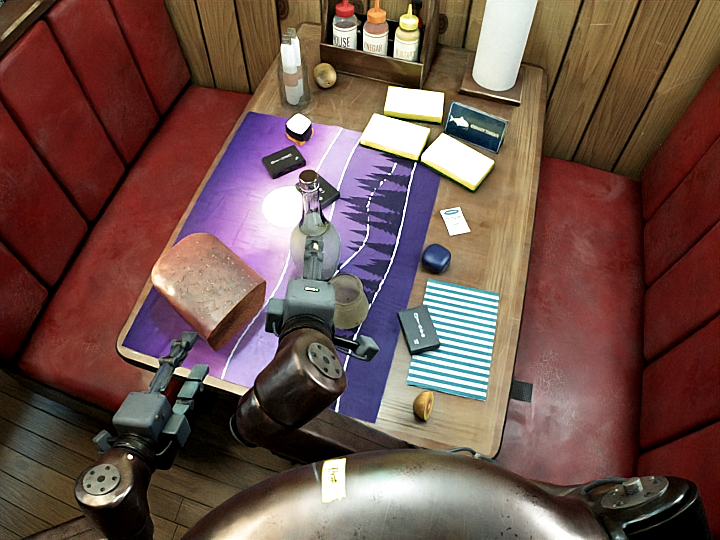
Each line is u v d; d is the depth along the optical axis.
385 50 1.308
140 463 0.612
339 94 1.332
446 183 1.180
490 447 0.881
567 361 1.272
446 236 1.106
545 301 1.362
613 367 1.262
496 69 1.265
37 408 1.650
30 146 1.175
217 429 1.635
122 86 1.452
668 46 1.228
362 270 1.061
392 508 0.340
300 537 0.329
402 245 1.092
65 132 1.275
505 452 1.163
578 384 1.240
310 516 0.338
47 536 0.576
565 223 1.495
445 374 0.947
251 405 0.563
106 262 1.418
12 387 1.684
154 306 1.017
